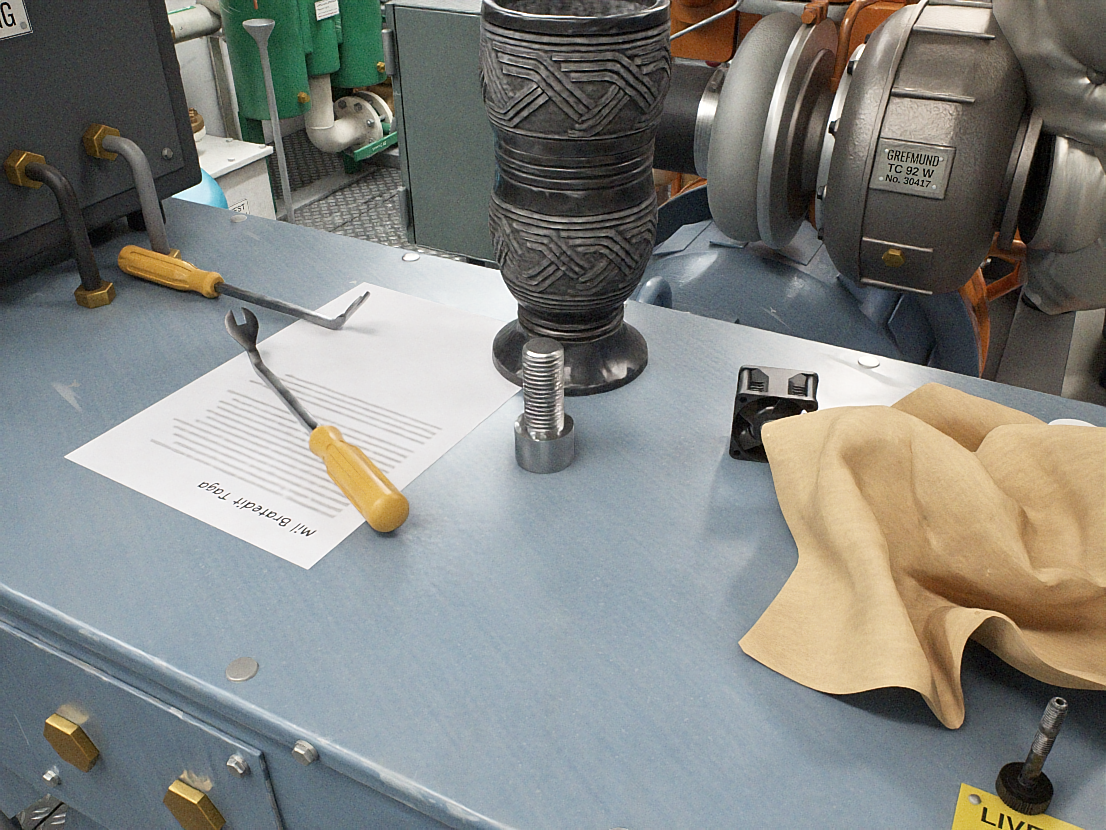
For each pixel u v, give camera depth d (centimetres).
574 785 34.3
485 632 40.4
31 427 53.1
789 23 105.4
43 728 49.1
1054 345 202.9
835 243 103.4
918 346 125.9
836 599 39.8
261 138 289.1
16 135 61.6
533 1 51.3
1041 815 33.1
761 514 46.5
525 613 41.2
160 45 69.7
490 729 36.3
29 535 45.7
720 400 54.9
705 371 57.5
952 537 38.5
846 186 97.9
